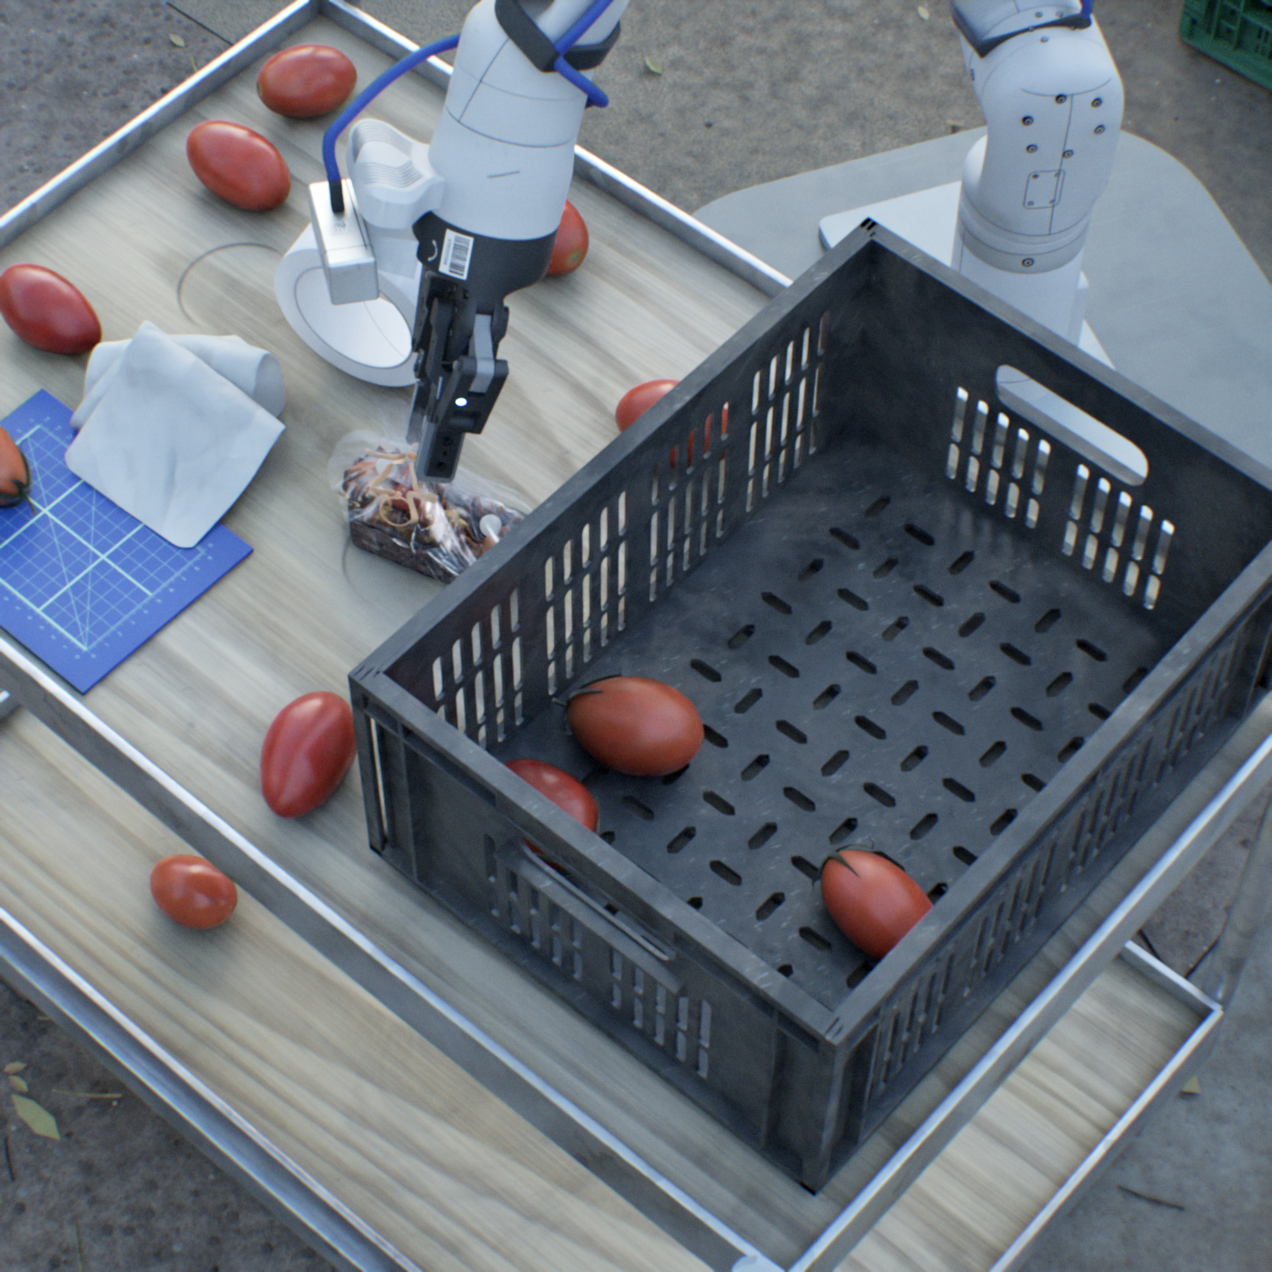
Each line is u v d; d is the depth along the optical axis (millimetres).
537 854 1478
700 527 1600
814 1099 1332
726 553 1634
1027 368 1539
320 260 1525
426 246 1509
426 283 1560
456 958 1500
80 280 1780
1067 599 1613
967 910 1324
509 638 1489
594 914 1393
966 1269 1837
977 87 1908
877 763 1551
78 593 1636
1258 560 1433
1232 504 1489
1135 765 1464
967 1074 1457
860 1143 1418
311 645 1617
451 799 1431
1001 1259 1822
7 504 1674
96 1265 2054
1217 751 1569
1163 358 2152
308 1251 2060
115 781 1597
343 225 1505
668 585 1611
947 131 2716
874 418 1670
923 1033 1433
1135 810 1521
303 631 1623
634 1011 1447
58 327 1718
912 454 1666
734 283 1773
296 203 1816
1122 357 2153
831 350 1605
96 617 1626
